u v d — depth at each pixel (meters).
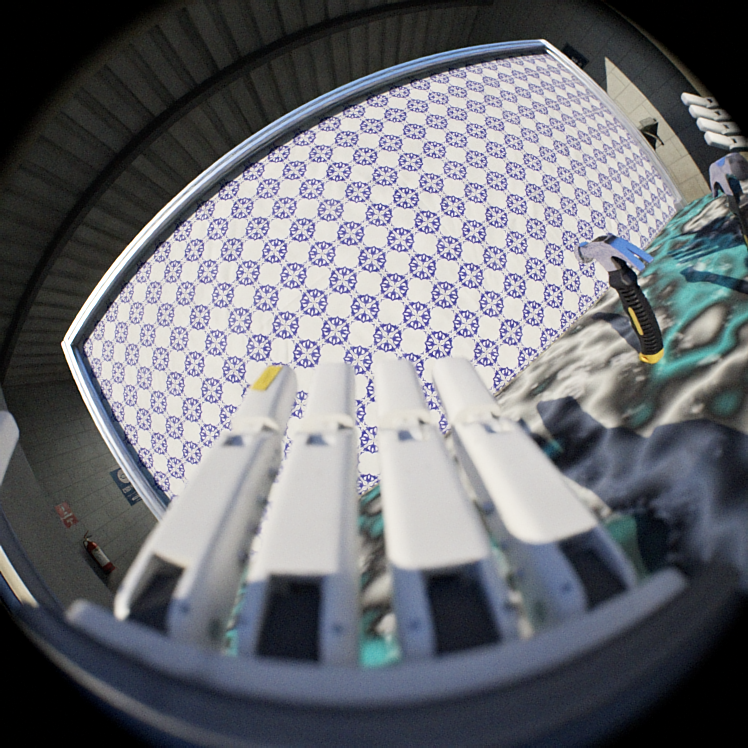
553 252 0.479
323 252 0.472
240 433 0.067
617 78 1.056
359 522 0.412
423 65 0.415
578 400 0.295
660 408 0.179
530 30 1.228
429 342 0.486
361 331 0.483
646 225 0.477
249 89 1.524
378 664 0.154
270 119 1.979
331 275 0.475
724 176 0.086
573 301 0.487
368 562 0.301
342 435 0.063
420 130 0.457
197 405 0.484
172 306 0.470
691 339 0.192
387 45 1.659
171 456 0.490
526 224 0.475
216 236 0.464
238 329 0.477
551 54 0.423
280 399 0.079
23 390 1.804
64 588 0.403
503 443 0.057
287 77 1.590
